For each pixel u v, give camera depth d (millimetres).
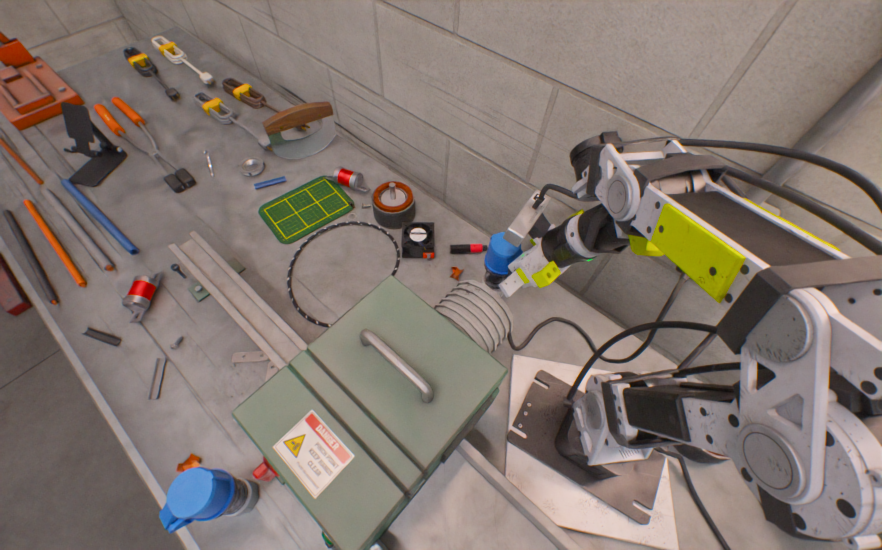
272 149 931
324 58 936
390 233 796
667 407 328
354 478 385
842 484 201
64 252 750
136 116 957
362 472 388
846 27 346
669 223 308
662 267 645
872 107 366
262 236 788
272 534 516
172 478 551
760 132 438
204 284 606
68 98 986
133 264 747
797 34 370
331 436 406
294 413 418
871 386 185
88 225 798
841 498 202
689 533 522
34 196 839
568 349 663
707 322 653
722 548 514
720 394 319
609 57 496
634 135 538
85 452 1384
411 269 748
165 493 541
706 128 472
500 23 569
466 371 446
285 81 1151
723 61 420
